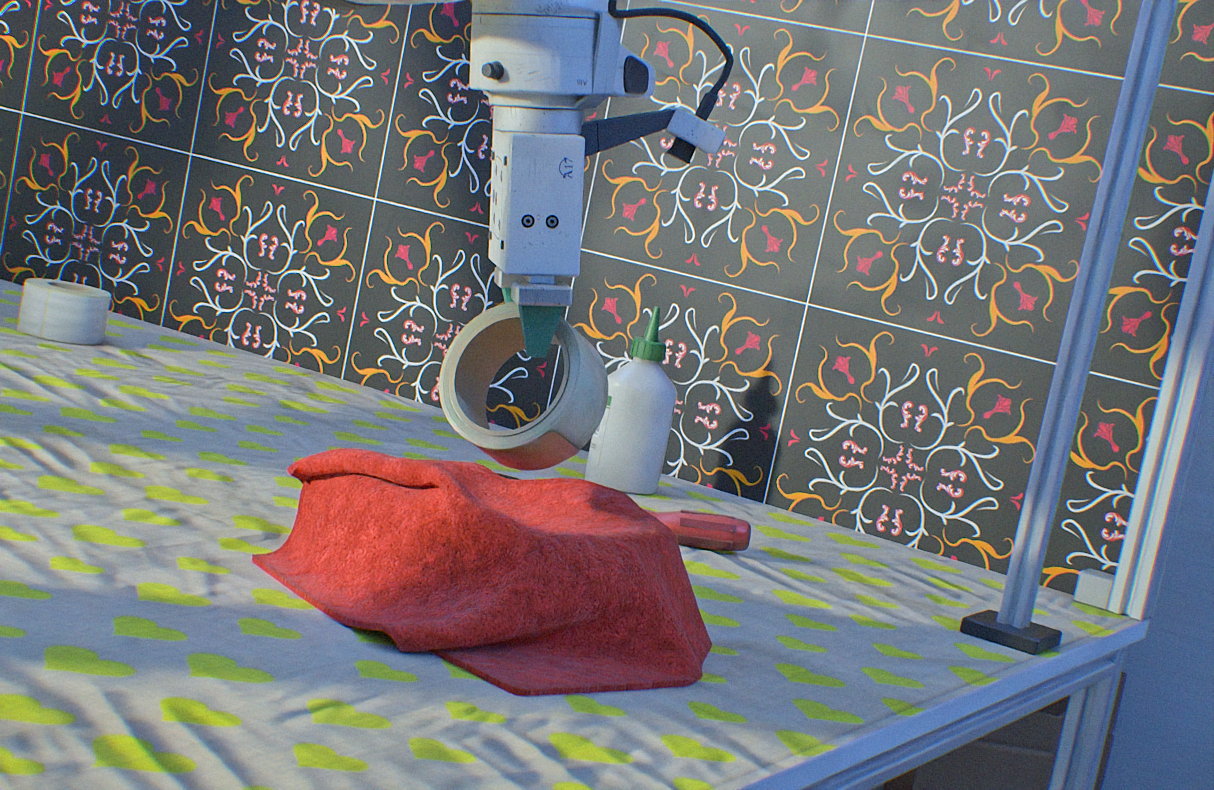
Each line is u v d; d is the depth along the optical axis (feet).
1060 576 6.037
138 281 7.659
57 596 3.929
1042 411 6.051
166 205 7.588
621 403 6.120
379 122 7.135
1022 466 6.083
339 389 7.011
